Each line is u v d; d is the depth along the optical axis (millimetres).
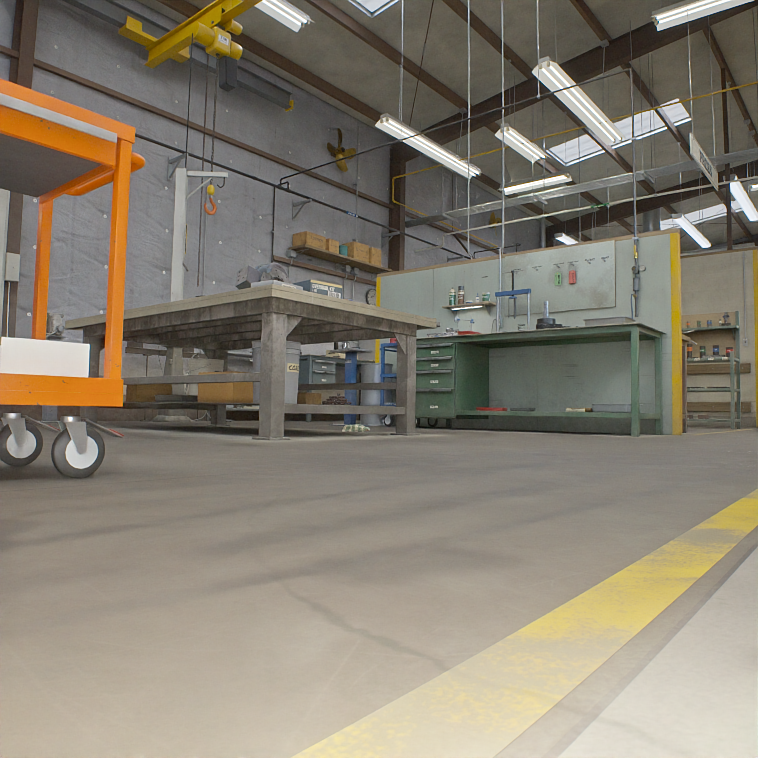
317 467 1856
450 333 6085
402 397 4356
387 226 10199
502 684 392
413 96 9663
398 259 10655
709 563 715
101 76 6797
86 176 1574
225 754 306
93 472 1475
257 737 323
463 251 12634
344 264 9770
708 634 483
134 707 351
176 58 7143
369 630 489
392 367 7108
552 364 5895
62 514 969
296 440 3394
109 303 1481
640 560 730
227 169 7746
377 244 10502
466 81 9385
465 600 572
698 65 9394
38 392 1332
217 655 432
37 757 295
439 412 5825
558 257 5889
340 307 3676
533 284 6039
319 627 494
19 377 1302
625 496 1303
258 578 634
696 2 6285
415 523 963
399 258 10559
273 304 3411
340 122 9840
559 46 8714
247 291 3401
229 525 917
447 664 425
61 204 6449
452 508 1117
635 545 817
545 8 7912
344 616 522
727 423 8976
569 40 8596
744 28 8560
